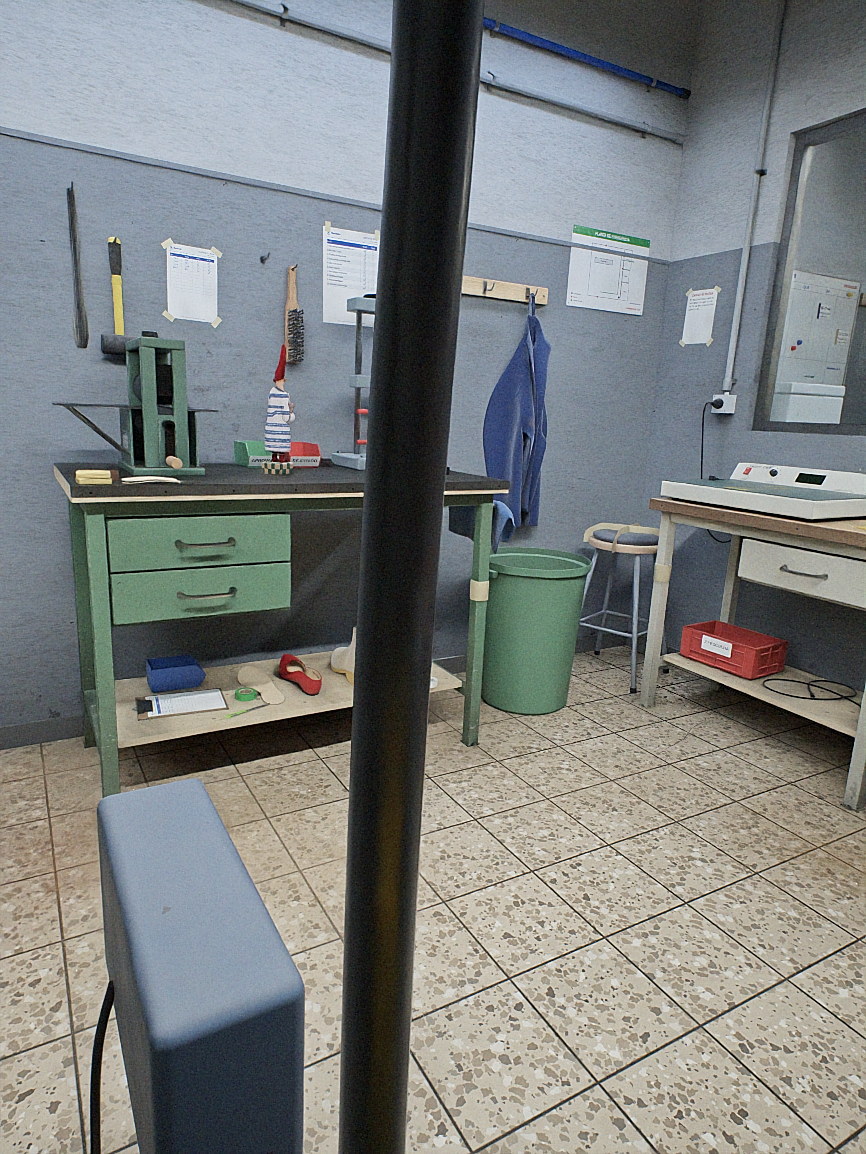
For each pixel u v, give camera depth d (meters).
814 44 2.555
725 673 2.584
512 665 2.617
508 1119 1.150
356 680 0.059
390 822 0.059
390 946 0.061
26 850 1.763
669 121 2.986
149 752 2.266
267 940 0.364
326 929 1.539
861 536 1.996
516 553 2.890
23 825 1.863
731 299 2.902
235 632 2.543
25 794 2.005
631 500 3.354
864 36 2.414
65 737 2.327
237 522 1.843
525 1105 1.174
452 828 1.926
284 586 1.945
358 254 2.465
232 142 2.201
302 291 2.399
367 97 2.369
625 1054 1.275
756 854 1.877
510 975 1.437
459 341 2.729
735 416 2.924
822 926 1.623
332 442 2.566
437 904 1.630
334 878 1.703
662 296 3.175
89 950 1.457
